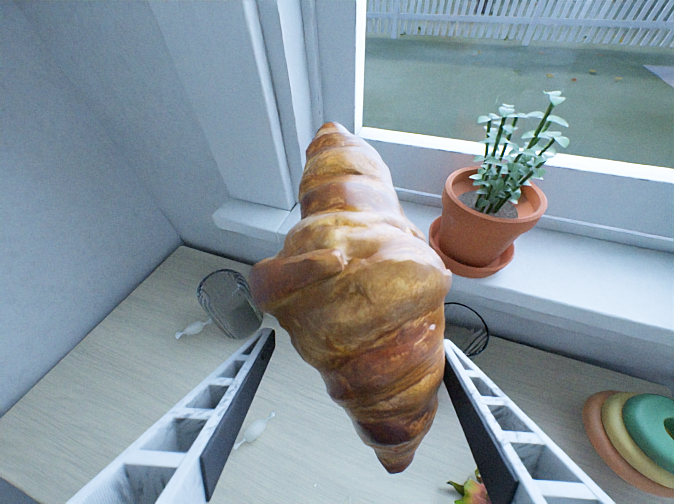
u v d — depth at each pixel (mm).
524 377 354
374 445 93
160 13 217
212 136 294
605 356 370
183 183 406
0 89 280
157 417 328
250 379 84
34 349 361
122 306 434
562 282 261
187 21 215
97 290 418
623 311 239
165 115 318
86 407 336
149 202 464
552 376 354
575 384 347
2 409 344
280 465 295
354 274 77
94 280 411
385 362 80
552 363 365
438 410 329
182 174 390
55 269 361
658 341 240
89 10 254
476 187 263
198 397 74
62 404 339
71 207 361
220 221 339
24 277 333
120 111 339
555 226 309
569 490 54
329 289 79
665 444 229
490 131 215
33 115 307
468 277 263
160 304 436
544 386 346
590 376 353
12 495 377
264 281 80
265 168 303
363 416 87
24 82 295
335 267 70
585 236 305
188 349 385
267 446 307
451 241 253
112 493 53
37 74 302
